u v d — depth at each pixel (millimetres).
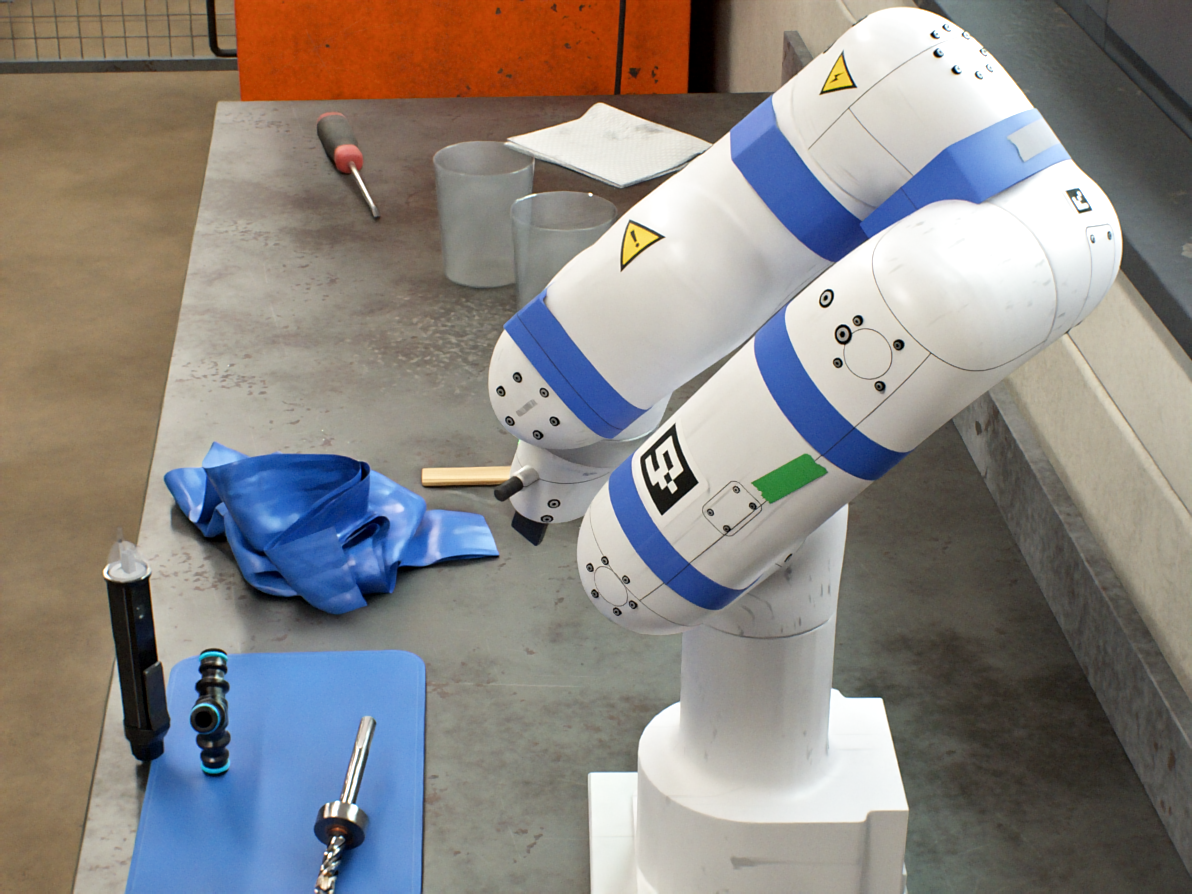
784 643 1116
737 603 1111
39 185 4664
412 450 1685
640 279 1007
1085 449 1489
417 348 1848
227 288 1953
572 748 1341
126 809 1280
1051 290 918
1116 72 1559
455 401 1761
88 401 3761
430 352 1842
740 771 1152
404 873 1225
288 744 1332
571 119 2371
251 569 1484
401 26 2899
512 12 2905
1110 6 1529
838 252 1011
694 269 998
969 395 896
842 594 1507
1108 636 1370
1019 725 1371
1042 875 1240
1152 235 1285
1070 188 951
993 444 1623
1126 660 1337
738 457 938
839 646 1448
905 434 899
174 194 4631
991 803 1299
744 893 1161
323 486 1512
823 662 1139
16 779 2803
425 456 1676
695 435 955
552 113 2387
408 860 1235
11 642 3087
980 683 1412
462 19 2903
